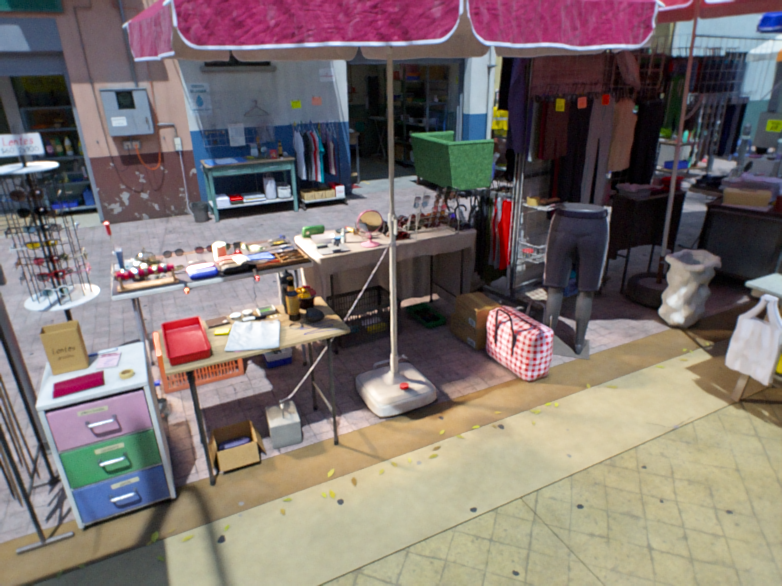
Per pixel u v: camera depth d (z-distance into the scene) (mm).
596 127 3921
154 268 2892
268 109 7405
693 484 2490
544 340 3227
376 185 9094
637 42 1804
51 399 2045
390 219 2750
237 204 7084
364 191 8658
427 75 9268
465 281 4068
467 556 2144
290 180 7910
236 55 3067
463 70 8900
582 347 3606
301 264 3236
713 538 2202
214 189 7461
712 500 2395
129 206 7043
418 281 4412
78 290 3043
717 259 3811
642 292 4311
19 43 5930
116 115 6466
